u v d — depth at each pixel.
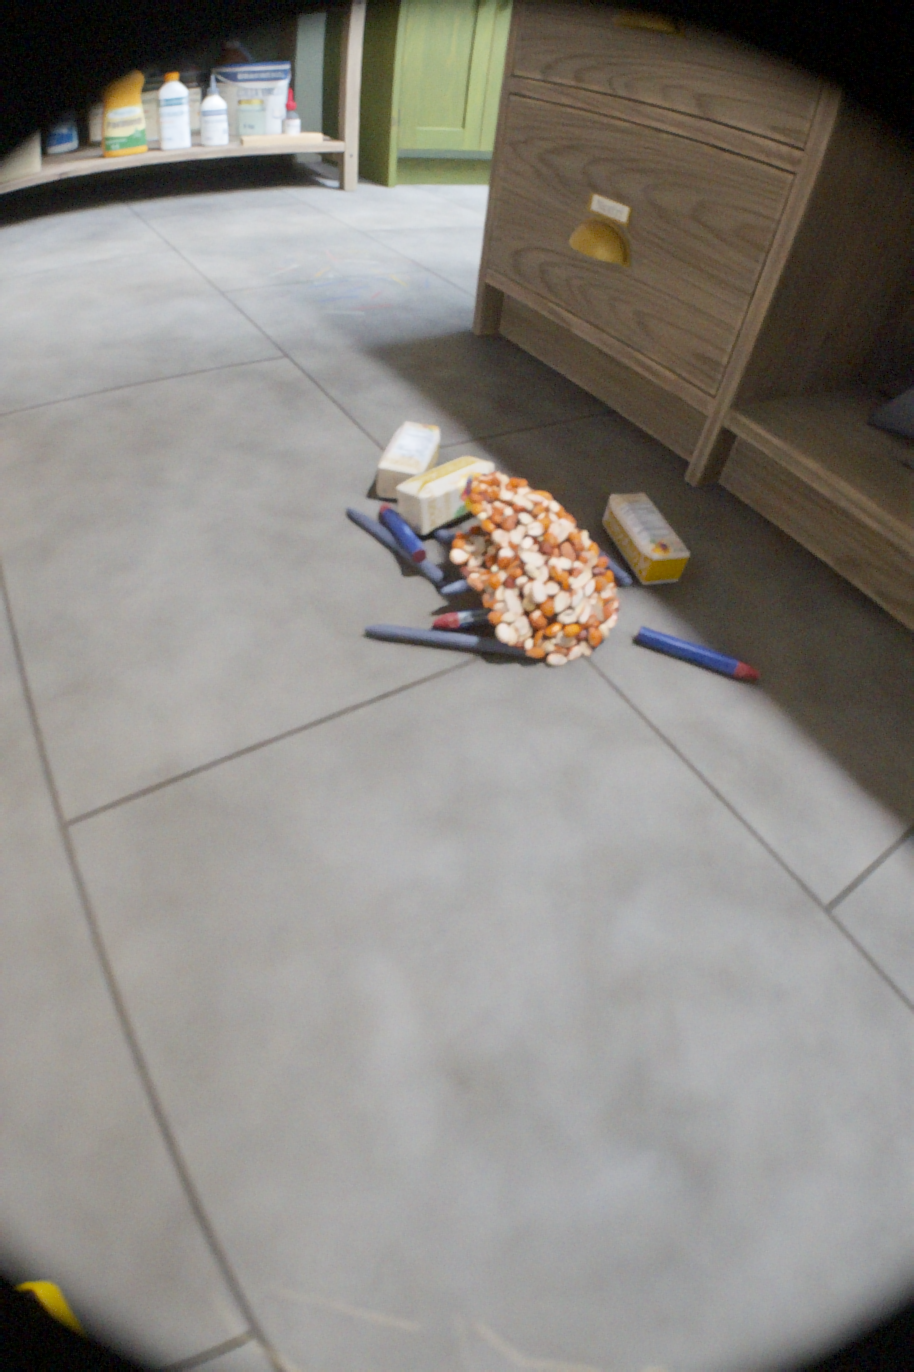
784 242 0.525
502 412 0.789
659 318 0.674
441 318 0.978
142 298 0.935
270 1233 0.269
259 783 0.420
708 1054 0.344
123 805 0.397
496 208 0.803
